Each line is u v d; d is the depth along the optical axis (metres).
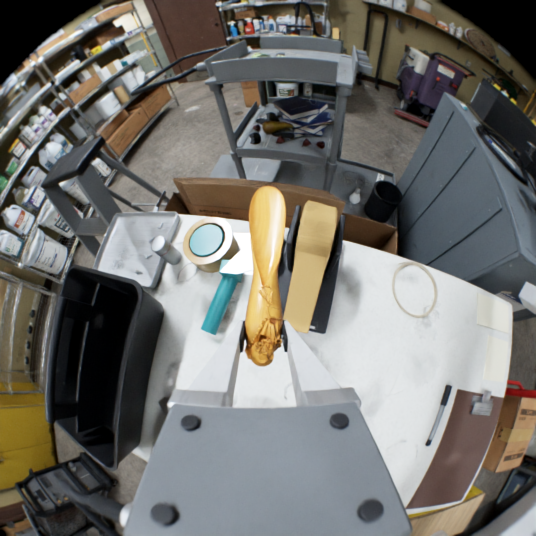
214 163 1.413
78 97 0.584
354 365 0.374
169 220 0.467
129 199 1.443
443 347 0.359
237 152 0.696
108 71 0.629
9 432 0.541
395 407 0.349
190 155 1.468
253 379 0.385
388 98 1.531
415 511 0.279
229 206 0.798
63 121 0.760
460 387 0.336
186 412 0.062
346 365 0.375
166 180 1.432
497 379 0.320
